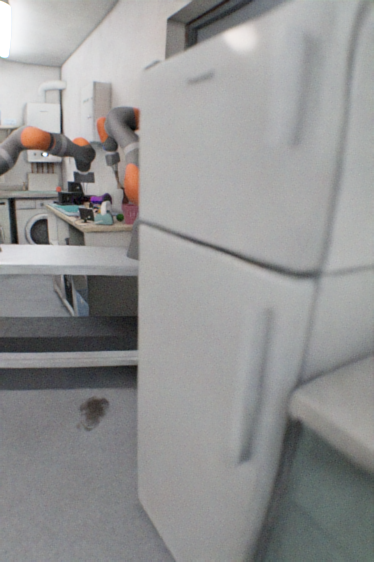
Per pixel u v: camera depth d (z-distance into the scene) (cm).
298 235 44.4
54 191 416.2
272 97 40.6
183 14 171.5
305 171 42.1
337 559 50.0
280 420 54.5
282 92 39.2
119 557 103.0
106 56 262.3
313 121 40.0
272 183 47.0
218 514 71.7
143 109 78.5
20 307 294.5
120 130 172.2
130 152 172.0
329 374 58.5
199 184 62.5
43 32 288.7
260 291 51.8
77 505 120.9
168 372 84.6
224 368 62.9
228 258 58.4
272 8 137.2
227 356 61.6
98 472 137.6
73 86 354.6
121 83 241.4
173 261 75.0
